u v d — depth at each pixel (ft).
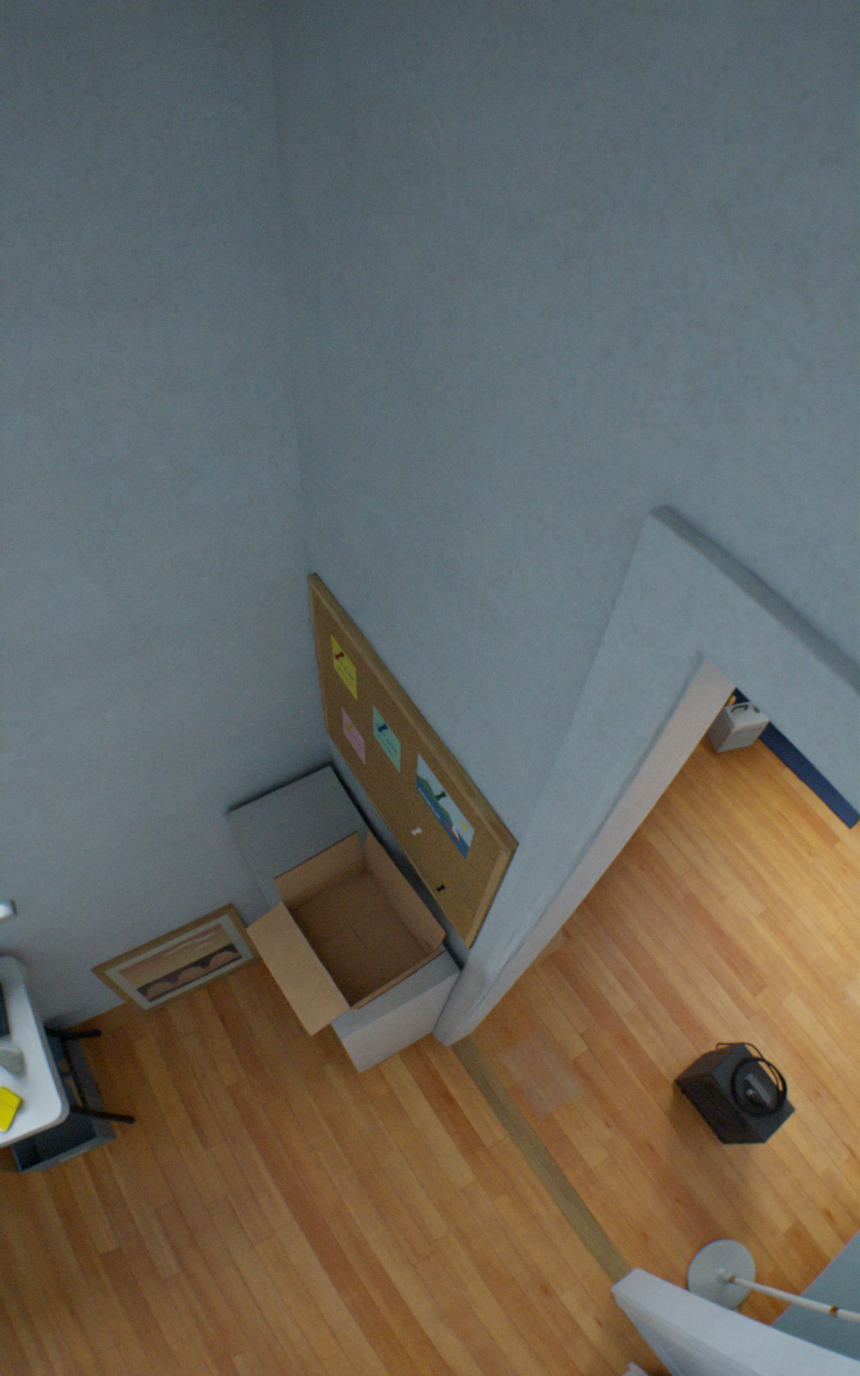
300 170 1.849
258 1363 4.317
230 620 3.603
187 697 3.849
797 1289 4.661
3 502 2.353
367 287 1.843
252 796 5.056
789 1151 5.677
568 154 0.994
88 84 1.428
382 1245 5.190
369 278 1.809
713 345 0.962
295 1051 6.456
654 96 0.785
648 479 1.242
